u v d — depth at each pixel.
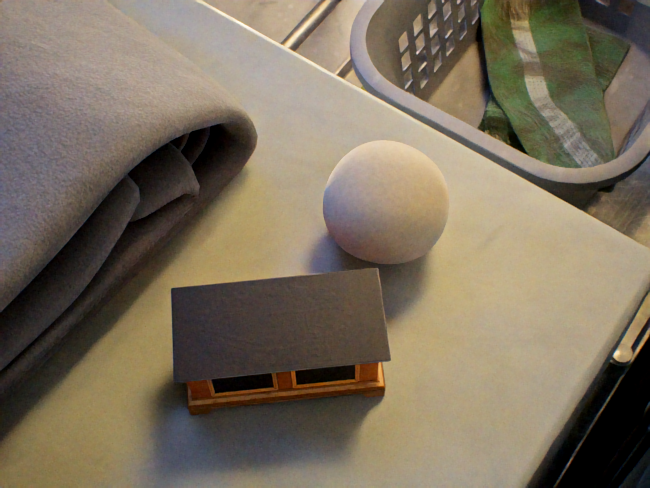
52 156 0.514
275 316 0.527
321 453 0.544
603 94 1.414
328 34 2.405
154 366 0.571
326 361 0.514
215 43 0.684
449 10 1.501
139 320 0.585
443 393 0.559
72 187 0.509
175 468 0.542
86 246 0.541
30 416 0.558
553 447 0.606
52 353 0.566
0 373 0.531
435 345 0.573
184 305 0.531
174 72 0.575
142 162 0.574
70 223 0.510
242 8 2.452
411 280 0.593
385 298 0.588
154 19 0.696
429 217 0.551
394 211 0.543
